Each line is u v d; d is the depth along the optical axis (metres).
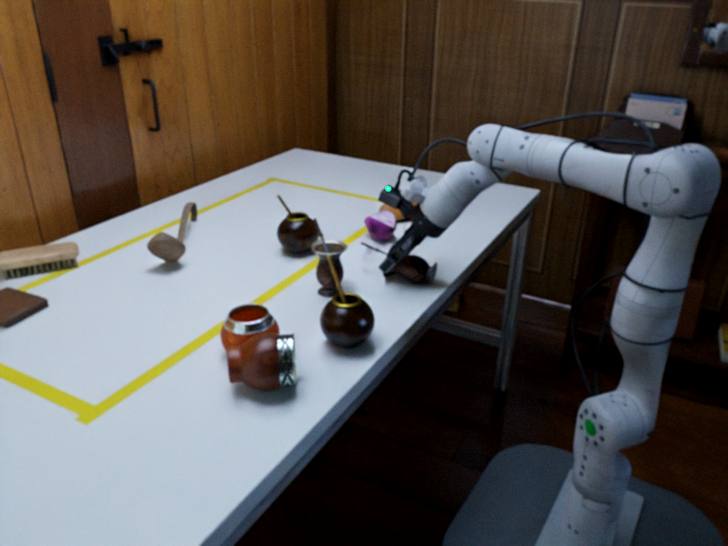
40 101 1.416
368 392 1.020
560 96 2.115
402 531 1.558
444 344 2.334
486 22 2.138
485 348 2.314
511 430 1.905
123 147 1.650
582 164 0.912
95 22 1.494
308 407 0.887
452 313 2.544
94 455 0.794
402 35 2.299
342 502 1.639
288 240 1.310
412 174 1.172
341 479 1.712
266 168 1.923
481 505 1.253
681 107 1.827
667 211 0.824
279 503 1.632
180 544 0.674
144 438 0.824
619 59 1.985
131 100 1.638
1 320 1.057
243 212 1.579
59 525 0.694
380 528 1.565
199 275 1.256
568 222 2.270
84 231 1.452
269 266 1.299
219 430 0.840
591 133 2.113
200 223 1.508
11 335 1.045
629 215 2.157
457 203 1.115
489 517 1.226
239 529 0.762
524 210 1.657
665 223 0.904
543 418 1.958
